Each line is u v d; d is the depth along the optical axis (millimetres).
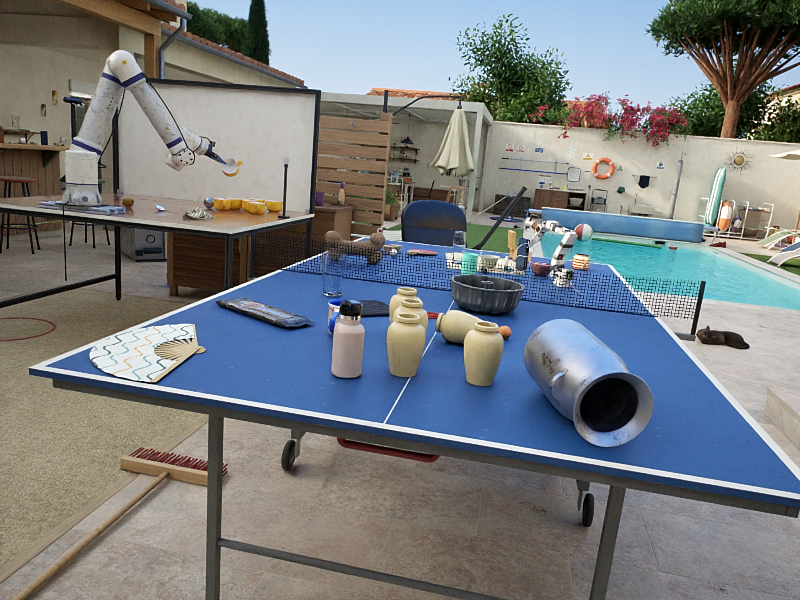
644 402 1132
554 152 17570
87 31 7783
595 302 2476
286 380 1334
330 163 5045
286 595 1765
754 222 16873
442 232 4444
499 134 17779
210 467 1598
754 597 1937
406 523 2168
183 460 2465
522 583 1906
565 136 17029
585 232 13401
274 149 4331
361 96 14234
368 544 2032
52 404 2865
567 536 2176
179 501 2181
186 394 1212
